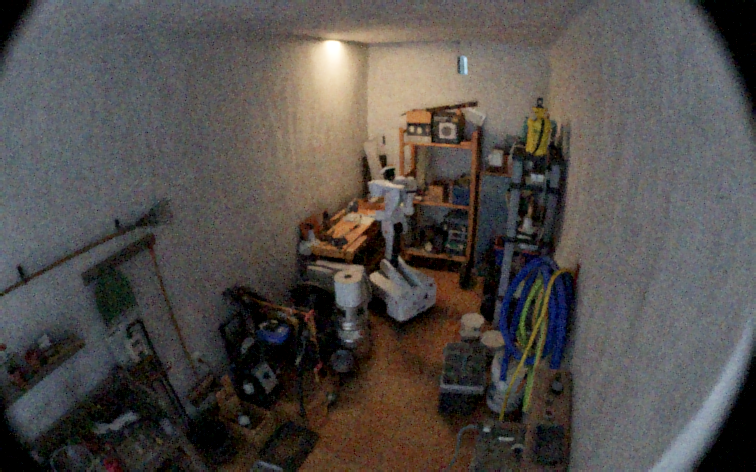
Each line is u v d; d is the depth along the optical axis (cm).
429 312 392.8
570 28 193.1
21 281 112.9
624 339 80.6
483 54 390.8
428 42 409.8
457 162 457.9
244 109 263.0
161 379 205.5
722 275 36.1
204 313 252.4
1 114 93.3
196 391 236.7
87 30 111.3
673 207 59.7
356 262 401.7
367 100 470.2
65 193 140.1
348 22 251.3
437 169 472.1
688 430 34.0
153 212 196.1
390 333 363.9
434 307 390.5
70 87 128.4
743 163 30.5
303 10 193.0
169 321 220.4
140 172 187.0
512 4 160.5
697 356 39.2
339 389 295.8
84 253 155.6
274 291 336.6
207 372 257.1
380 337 358.9
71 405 139.6
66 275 144.5
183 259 229.4
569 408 116.4
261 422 258.2
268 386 268.5
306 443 241.7
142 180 189.5
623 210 100.6
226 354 278.3
